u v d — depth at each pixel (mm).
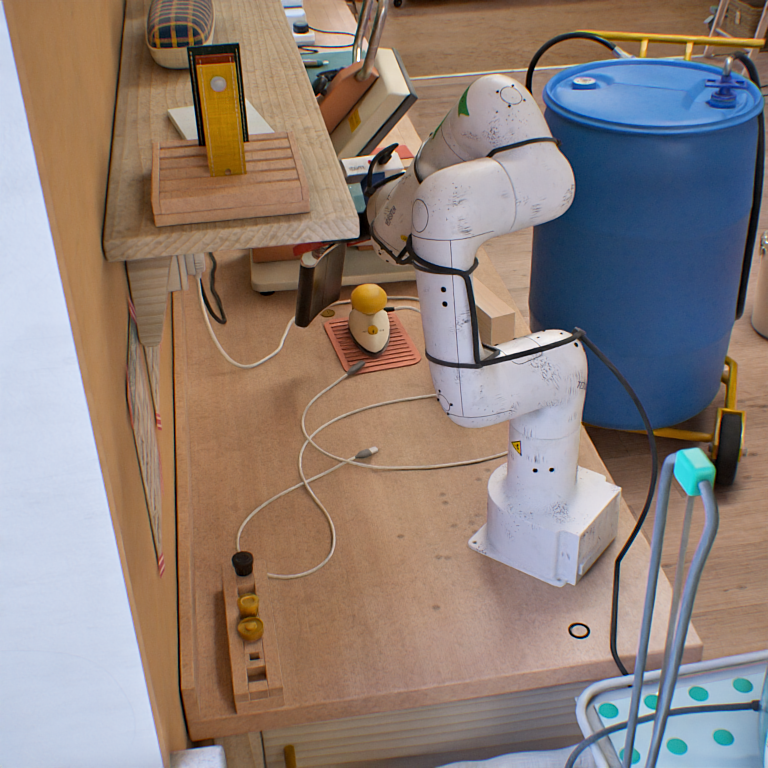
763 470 2877
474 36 6194
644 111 2512
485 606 1262
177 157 970
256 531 1381
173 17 1227
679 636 685
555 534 1253
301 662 1199
